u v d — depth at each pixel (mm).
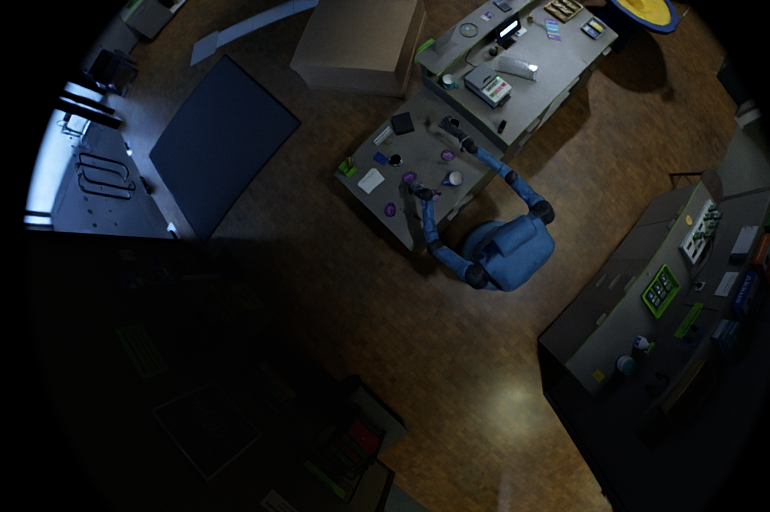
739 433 786
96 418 1138
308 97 3229
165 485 1246
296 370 3125
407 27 2559
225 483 1631
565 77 2014
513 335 3018
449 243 3078
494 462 3045
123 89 3679
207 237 3386
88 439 988
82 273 1687
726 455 778
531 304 2995
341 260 3199
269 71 3289
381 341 3164
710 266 1867
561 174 2940
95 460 939
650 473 1161
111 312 1787
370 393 3185
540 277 2982
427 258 3104
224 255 3354
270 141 3277
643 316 2020
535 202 1822
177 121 3460
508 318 3022
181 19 3523
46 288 1253
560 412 2454
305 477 2247
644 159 2814
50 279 1325
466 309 3067
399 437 3005
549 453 2974
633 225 2852
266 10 3305
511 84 2066
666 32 1900
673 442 1181
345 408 3063
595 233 2908
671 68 2698
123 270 2176
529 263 1743
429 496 3130
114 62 3122
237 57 3350
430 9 3057
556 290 2964
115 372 1504
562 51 2008
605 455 1596
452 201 2317
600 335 2066
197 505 1318
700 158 2699
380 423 3025
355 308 3189
